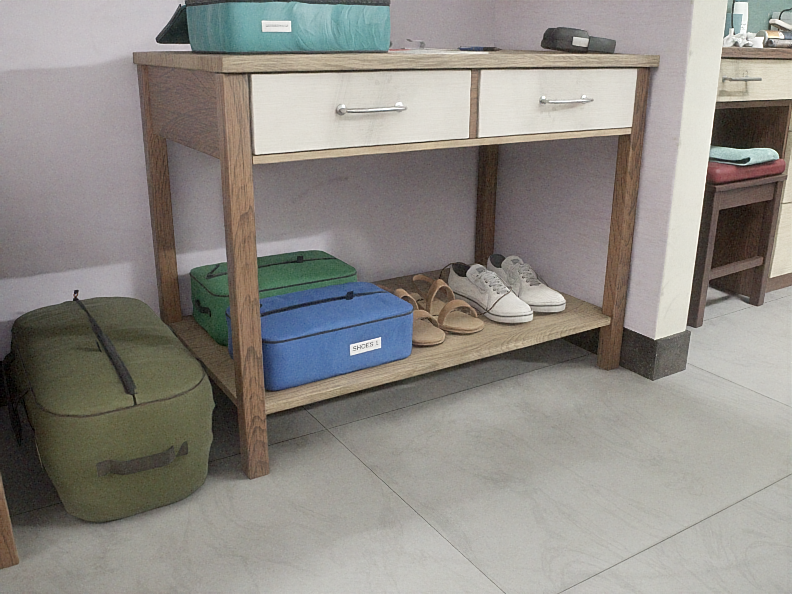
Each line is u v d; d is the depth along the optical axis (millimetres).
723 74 1859
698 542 1166
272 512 1240
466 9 1927
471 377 1743
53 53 1454
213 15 1180
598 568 1109
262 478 1336
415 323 1656
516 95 1398
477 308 1769
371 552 1145
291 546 1156
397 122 1279
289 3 1172
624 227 1664
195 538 1171
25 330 1373
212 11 1183
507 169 2044
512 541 1171
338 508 1253
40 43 1436
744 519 1221
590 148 1774
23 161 1481
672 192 1596
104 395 1128
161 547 1148
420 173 1995
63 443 1114
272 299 1491
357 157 1882
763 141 2168
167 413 1156
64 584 1063
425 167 1998
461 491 1303
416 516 1233
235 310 1231
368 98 1237
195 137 1302
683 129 1555
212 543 1160
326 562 1121
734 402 1624
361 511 1245
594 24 1697
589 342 1881
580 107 1491
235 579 1082
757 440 1467
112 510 1171
